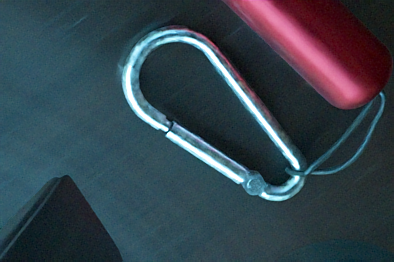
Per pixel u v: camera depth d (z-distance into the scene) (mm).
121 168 220
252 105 216
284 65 220
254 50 218
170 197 223
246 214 226
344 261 56
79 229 134
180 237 225
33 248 119
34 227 122
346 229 230
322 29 204
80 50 213
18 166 217
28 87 214
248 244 228
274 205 227
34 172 218
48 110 215
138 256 225
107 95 216
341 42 205
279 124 219
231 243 227
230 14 216
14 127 215
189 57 217
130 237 224
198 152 217
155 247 225
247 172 219
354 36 206
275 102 221
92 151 219
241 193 225
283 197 222
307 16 203
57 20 211
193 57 217
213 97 219
